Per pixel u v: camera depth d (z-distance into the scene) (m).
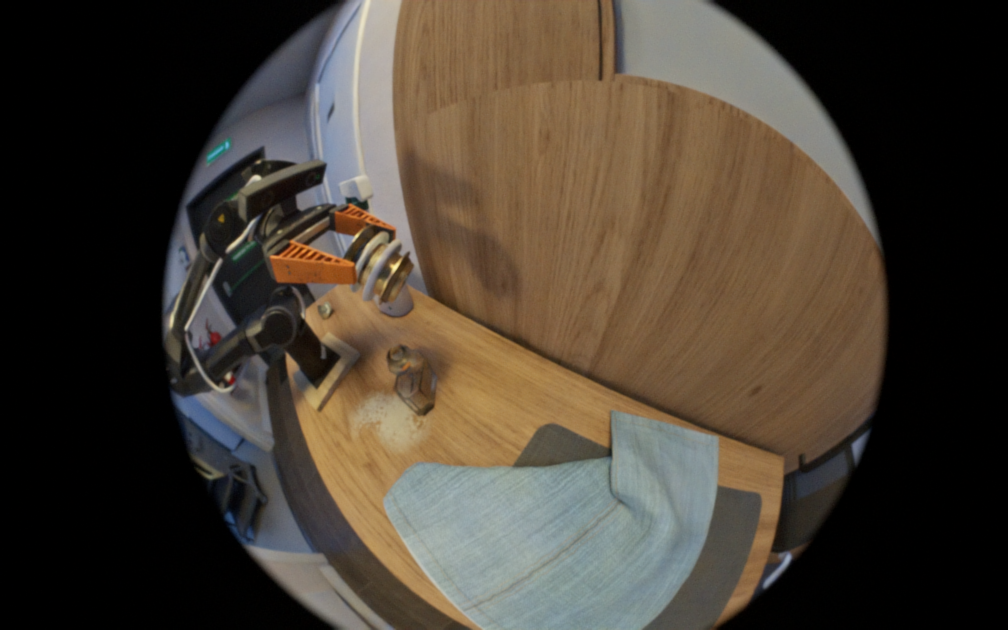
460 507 0.145
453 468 0.170
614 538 0.115
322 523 0.356
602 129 0.114
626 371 0.253
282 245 0.090
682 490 0.139
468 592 0.069
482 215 0.234
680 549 0.077
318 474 0.592
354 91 0.210
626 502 0.134
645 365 0.229
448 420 0.228
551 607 0.056
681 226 0.127
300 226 0.115
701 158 0.085
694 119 0.068
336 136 0.401
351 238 0.855
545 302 0.264
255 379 0.728
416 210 0.296
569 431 0.221
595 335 0.249
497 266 0.273
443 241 0.304
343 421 0.198
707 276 0.134
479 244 0.266
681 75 0.051
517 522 0.137
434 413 0.233
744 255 0.101
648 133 0.097
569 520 0.138
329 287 1.647
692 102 0.059
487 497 0.152
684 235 0.129
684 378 0.203
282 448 0.574
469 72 0.113
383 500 0.135
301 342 0.187
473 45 0.084
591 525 0.132
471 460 0.194
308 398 0.195
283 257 0.087
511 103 0.128
